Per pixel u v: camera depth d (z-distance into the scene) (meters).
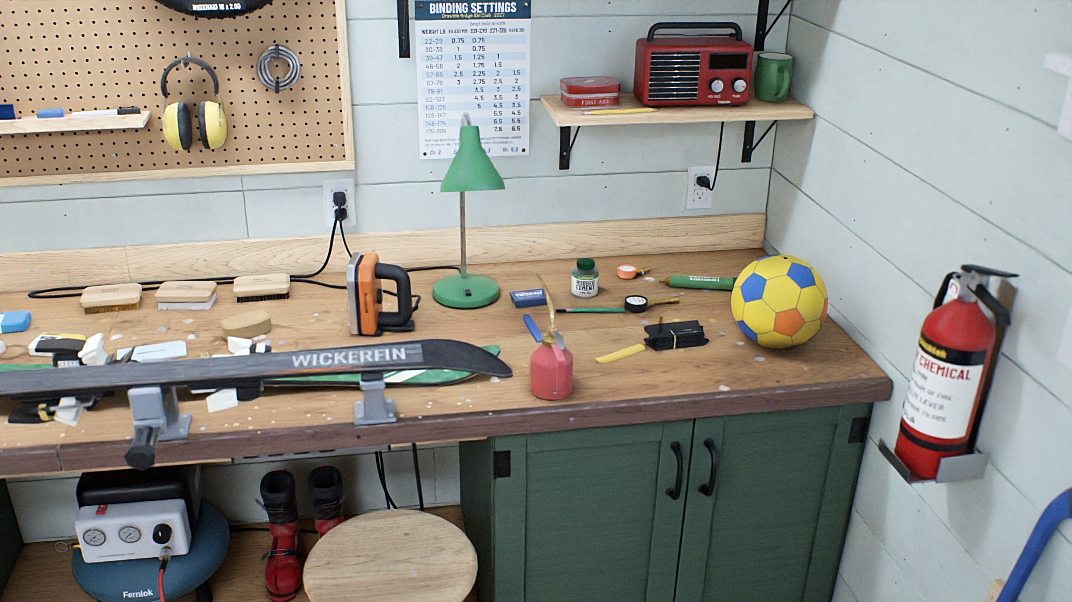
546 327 2.004
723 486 1.917
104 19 1.899
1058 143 1.349
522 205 2.266
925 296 1.715
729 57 2.021
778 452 1.904
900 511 1.843
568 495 1.857
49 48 1.904
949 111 1.604
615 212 2.316
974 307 1.459
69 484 2.382
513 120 2.165
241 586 2.311
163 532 2.048
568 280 2.214
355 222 2.207
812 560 2.045
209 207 2.134
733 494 1.931
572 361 1.742
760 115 2.054
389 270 1.922
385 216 2.218
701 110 2.052
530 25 2.077
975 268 1.428
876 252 1.877
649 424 1.806
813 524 2.009
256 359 1.586
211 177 2.105
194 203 2.124
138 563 2.108
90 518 2.044
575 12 2.086
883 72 1.801
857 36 1.887
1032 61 1.391
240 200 2.140
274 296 2.097
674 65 2.014
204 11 1.865
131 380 1.518
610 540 1.927
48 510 2.404
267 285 2.082
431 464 2.547
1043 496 1.428
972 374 1.470
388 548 1.802
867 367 1.873
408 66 2.075
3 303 2.062
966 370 1.466
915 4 1.679
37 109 1.952
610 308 2.066
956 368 1.467
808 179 2.145
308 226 2.195
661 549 1.952
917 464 1.561
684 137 2.262
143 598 2.093
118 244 2.134
